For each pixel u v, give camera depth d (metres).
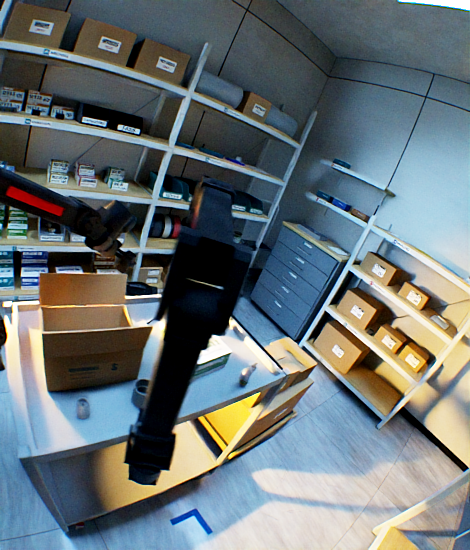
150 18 1.387
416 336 2.071
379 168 2.274
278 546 0.927
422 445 1.794
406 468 1.541
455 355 1.802
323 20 1.793
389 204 2.234
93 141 1.725
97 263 2.048
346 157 2.517
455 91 1.623
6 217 1.568
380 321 2.308
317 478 1.348
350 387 2.071
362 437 1.742
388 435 1.822
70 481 0.764
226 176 2.618
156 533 0.845
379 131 2.229
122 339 0.517
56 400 0.480
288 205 3.085
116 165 1.938
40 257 1.724
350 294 2.158
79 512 0.677
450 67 1.485
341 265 2.219
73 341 0.450
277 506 1.132
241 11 1.665
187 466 1.030
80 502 0.712
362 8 1.373
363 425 1.860
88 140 1.698
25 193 0.367
